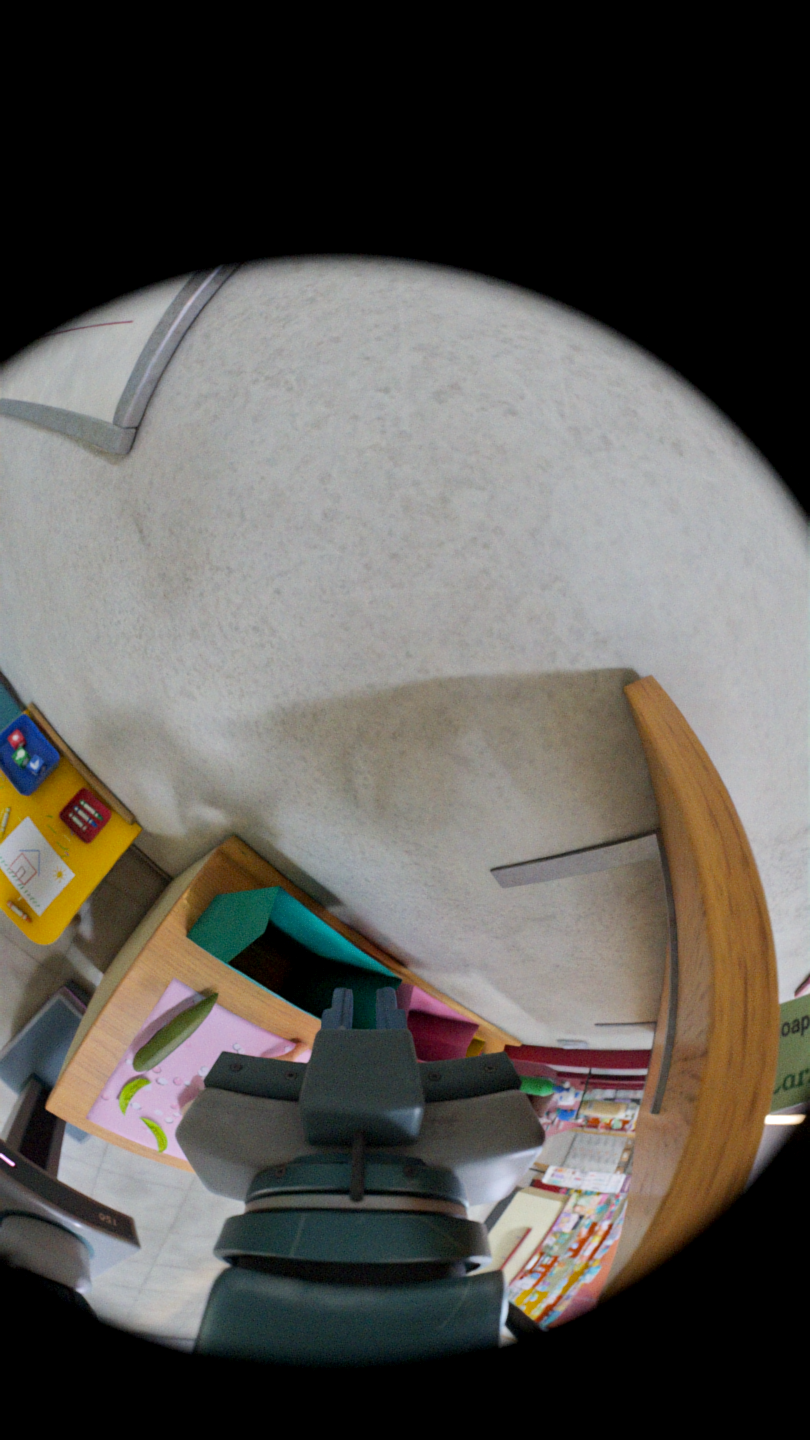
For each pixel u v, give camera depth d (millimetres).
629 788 129
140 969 353
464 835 227
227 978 421
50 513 129
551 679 119
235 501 111
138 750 402
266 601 158
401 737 191
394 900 358
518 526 77
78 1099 220
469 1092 69
